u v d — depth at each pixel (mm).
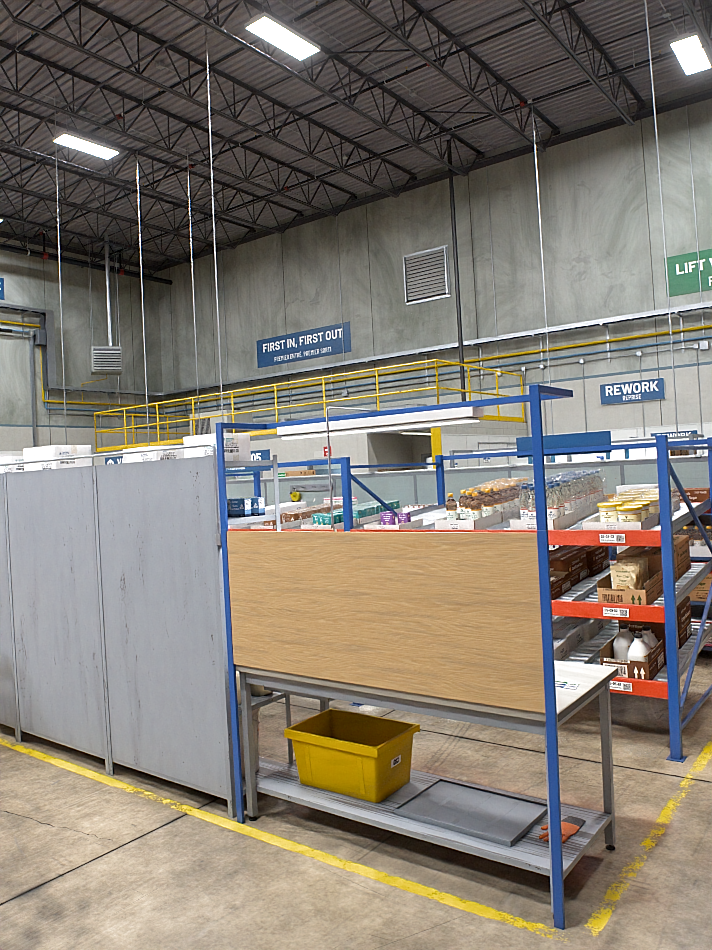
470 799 3587
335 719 4194
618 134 15119
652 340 14837
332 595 3468
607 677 3306
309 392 20201
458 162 17374
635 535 4499
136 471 4364
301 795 3775
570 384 15888
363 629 3364
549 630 2828
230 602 3881
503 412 16846
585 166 15558
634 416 15091
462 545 3051
